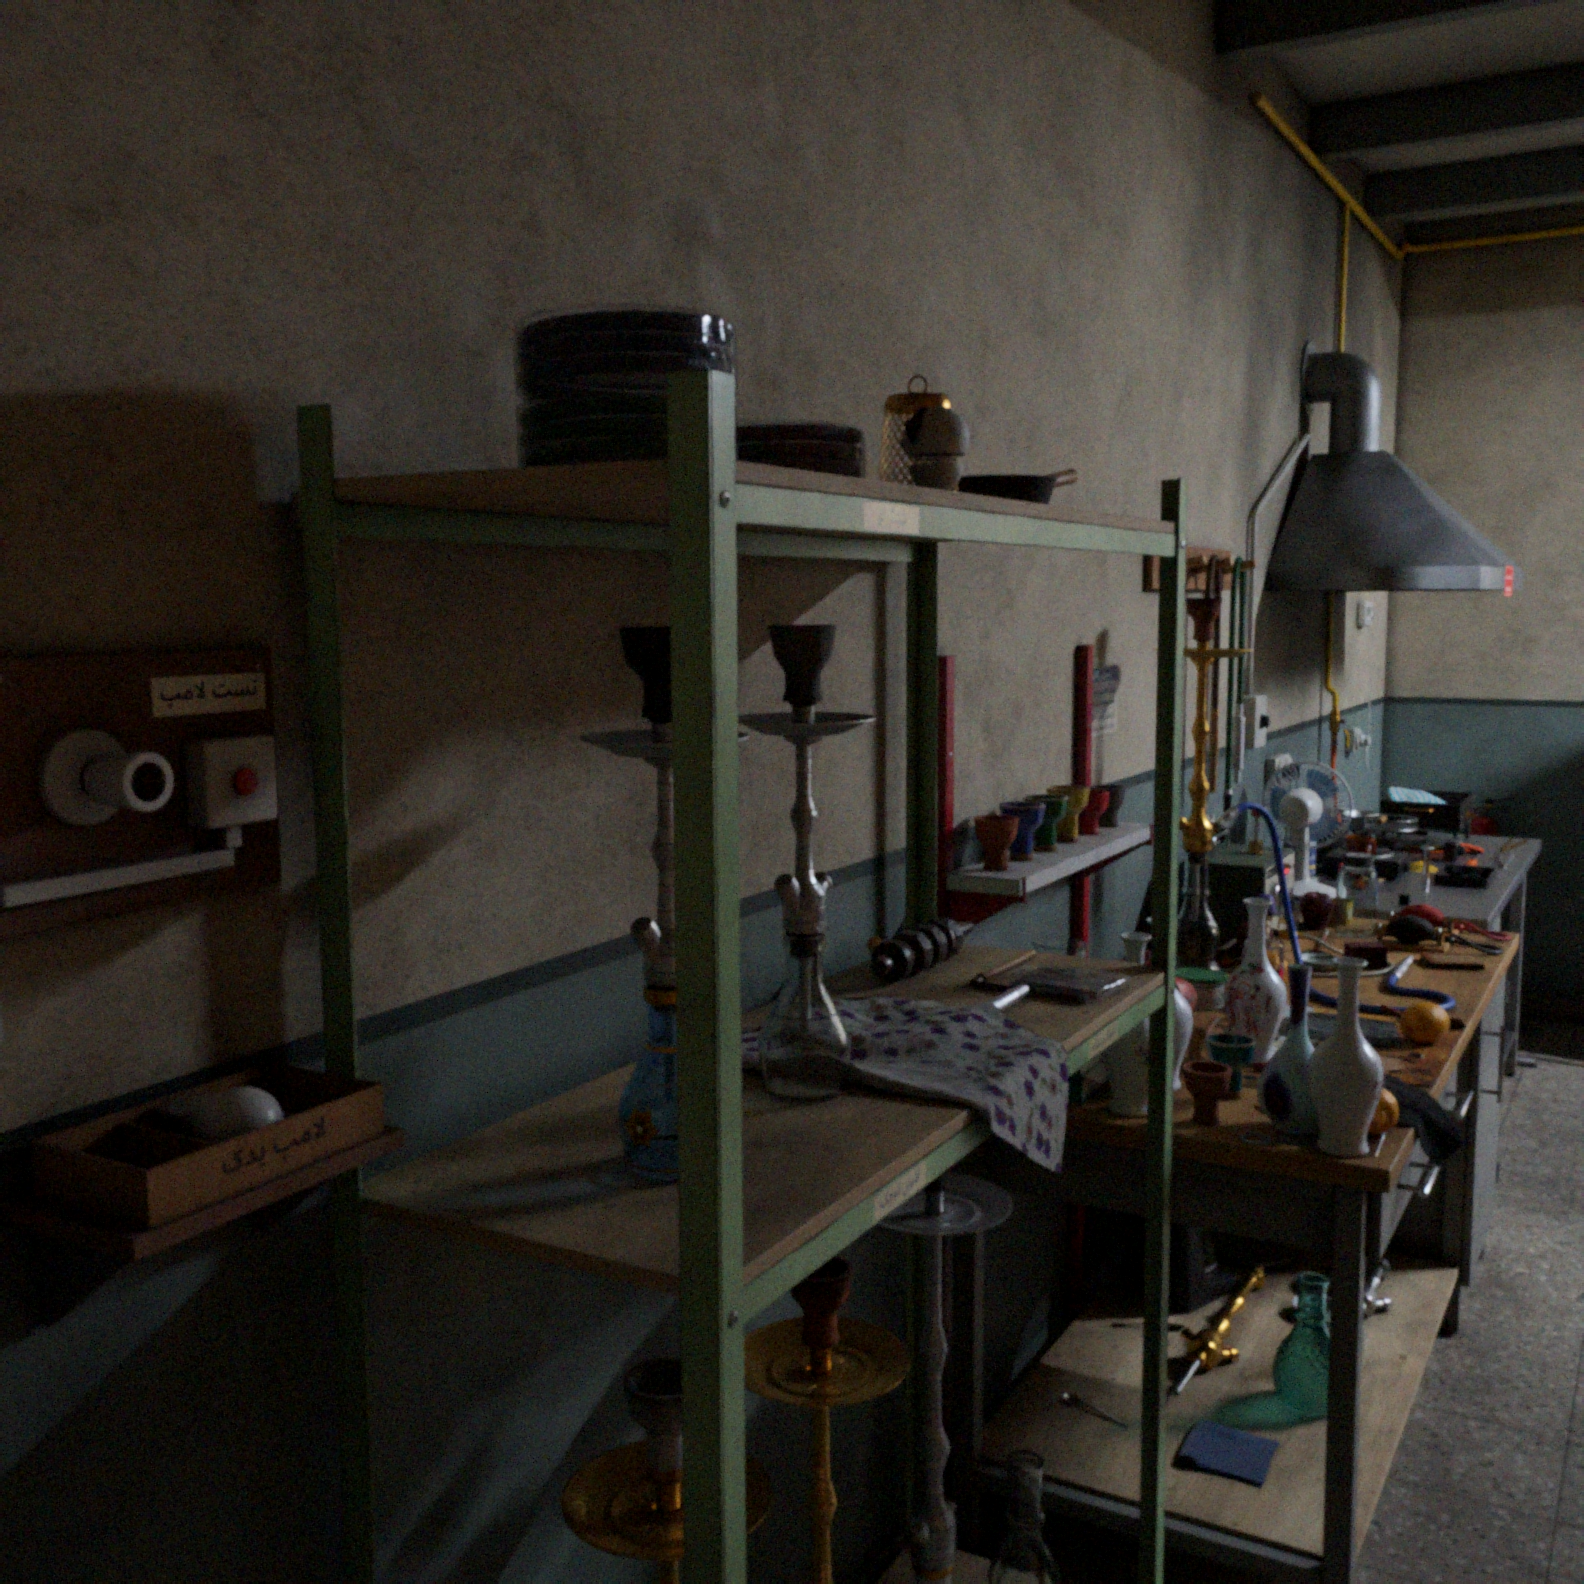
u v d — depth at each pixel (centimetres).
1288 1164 226.1
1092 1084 251.5
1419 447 597.8
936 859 237.9
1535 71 421.6
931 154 238.3
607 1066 178.5
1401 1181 243.3
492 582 157.0
